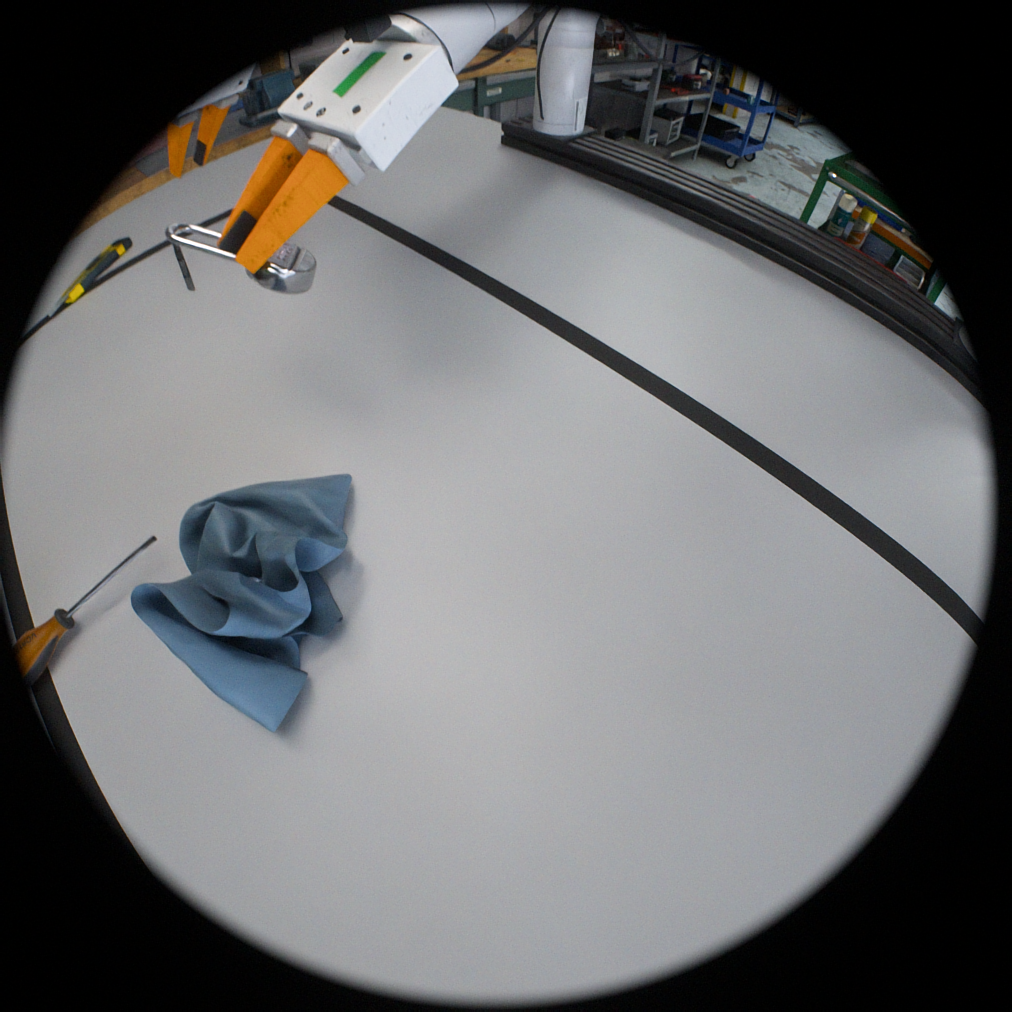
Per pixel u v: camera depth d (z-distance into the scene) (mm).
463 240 576
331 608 295
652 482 379
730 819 251
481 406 421
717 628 315
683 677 297
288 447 393
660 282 534
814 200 1159
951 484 386
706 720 282
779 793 257
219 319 490
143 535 345
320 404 420
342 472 380
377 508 362
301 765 265
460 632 312
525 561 340
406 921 223
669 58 2645
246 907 219
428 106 257
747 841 243
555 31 544
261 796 254
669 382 442
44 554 333
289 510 314
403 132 258
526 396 429
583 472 383
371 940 216
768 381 448
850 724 277
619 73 2500
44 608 308
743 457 395
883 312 505
